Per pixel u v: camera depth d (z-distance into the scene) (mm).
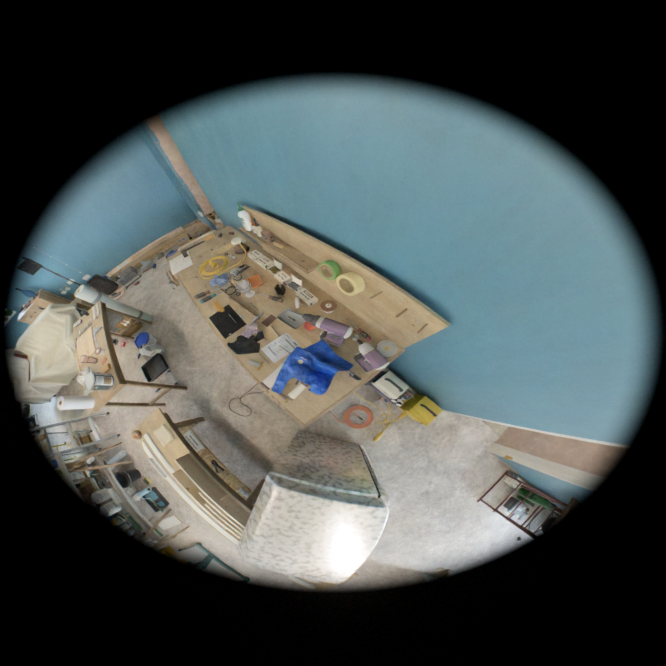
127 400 1493
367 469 904
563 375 330
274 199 689
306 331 973
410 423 1511
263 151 425
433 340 768
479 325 495
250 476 1272
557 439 850
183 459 852
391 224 439
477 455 1328
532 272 261
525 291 303
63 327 1280
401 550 880
